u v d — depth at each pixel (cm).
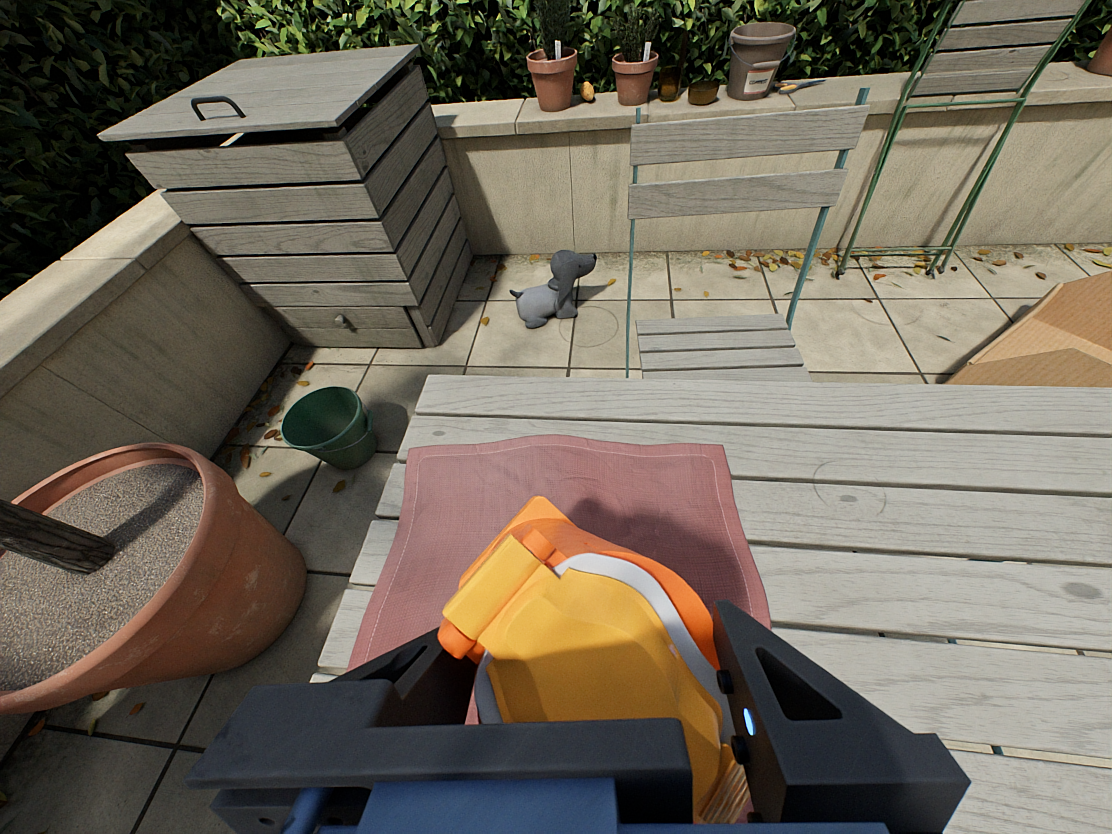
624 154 154.7
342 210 114.4
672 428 42.9
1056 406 40.7
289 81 117.3
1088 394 41.2
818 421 42.0
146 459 89.1
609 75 169.1
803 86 141.9
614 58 140.2
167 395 122.7
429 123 144.3
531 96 177.5
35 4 120.4
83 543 71.2
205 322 133.4
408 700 8.4
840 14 146.7
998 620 30.4
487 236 188.6
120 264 108.6
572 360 150.2
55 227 127.9
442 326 162.0
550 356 152.5
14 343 91.2
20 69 122.1
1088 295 129.7
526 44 169.4
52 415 97.4
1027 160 143.9
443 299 162.0
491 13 164.8
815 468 38.9
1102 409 40.1
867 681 28.9
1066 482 36.1
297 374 158.2
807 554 34.3
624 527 36.8
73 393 101.1
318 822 7.2
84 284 104.0
